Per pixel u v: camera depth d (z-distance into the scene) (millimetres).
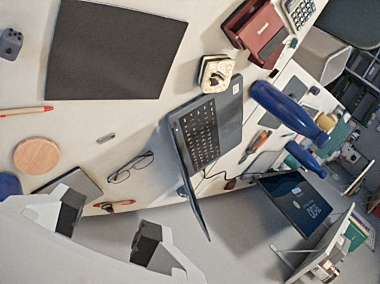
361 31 699
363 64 3357
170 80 515
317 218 941
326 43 1757
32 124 368
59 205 86
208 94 595
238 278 723
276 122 988
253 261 839
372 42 674
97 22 338
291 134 1184
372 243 1488
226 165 949
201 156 752
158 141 611
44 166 418
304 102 1064
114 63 399
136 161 605
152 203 786
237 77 624
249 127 869
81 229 586
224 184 1066
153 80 474
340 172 3010
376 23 675
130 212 758
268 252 930
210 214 979
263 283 745
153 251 96
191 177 835
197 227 869
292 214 840
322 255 732
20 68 304
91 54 363
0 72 282
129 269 60
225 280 691
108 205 628
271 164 1266
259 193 1366
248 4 495
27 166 390
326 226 1402
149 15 386
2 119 321
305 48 1721
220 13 485
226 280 692
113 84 422
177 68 507
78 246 58
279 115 642
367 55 3100
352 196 2348
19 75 308
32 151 382
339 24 747
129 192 667
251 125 870
